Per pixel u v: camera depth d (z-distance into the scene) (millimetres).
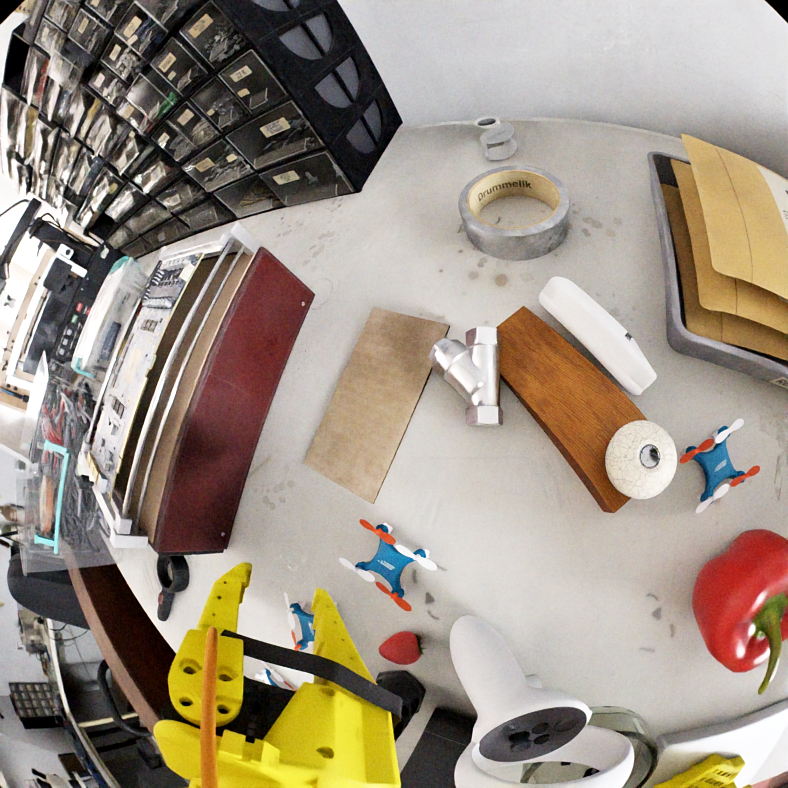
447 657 179
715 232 114
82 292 690
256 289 249
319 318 307
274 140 316
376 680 183
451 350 211
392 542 198
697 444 152
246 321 249
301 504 257
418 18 197
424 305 263
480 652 140
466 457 216
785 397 120
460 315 248
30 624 751
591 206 226
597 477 157
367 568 204
